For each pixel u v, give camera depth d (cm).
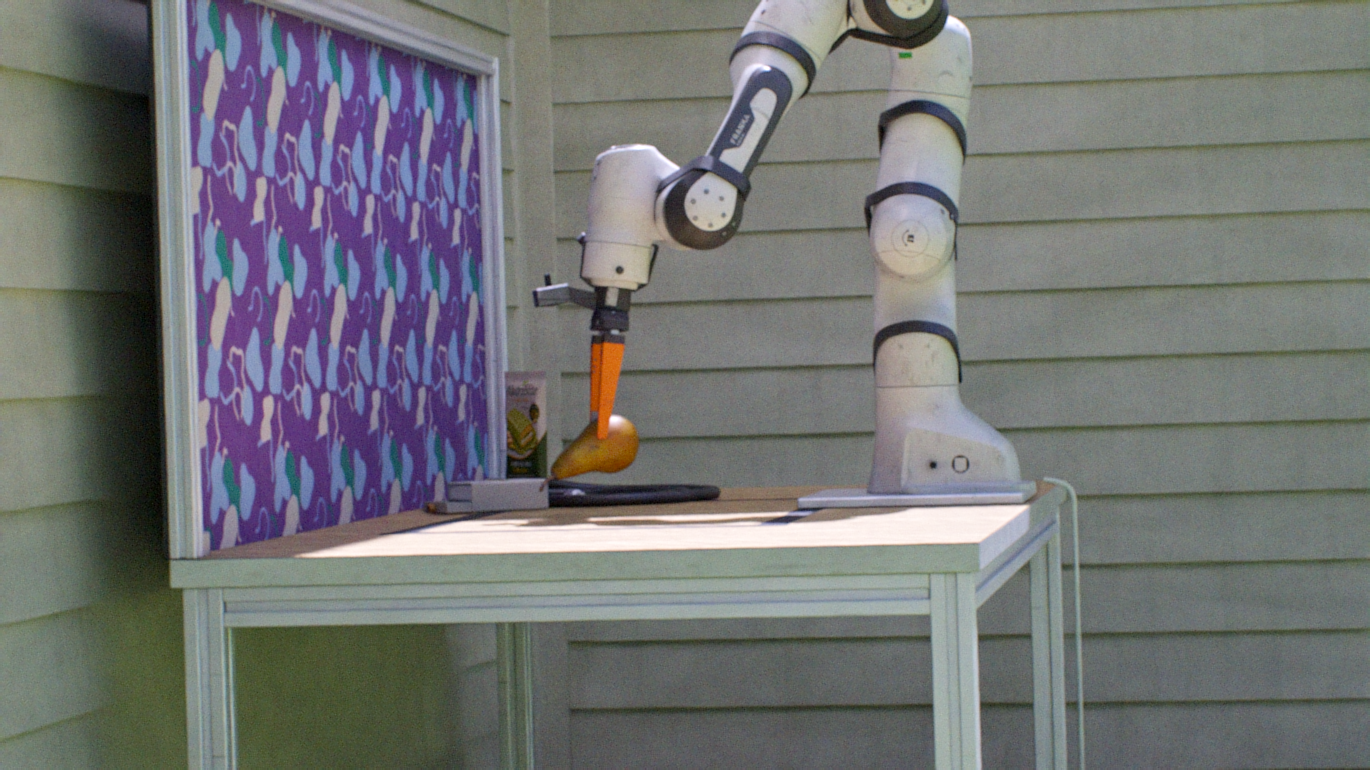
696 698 603.6
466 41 573.6
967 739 372.4
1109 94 590.9
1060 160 592.6
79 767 385.1
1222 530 588.1
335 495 454.6
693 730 604.4
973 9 593.9
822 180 599.4
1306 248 585.2
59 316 383.9
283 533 430.0
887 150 468.7
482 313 543.4
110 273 398.6
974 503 456.5
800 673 600.8
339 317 459.1
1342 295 584.6
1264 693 586.9
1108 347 590.7
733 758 602.7
